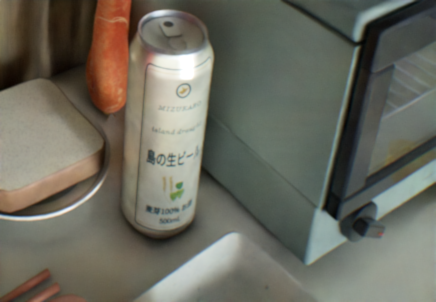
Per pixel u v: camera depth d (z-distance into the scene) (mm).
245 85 582
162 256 600
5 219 632
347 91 494
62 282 579
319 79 512
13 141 644
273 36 541
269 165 581
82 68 810
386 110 634
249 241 584
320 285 577
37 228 623
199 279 568
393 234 619
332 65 498
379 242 612
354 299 567
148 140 562
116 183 667
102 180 636
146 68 537
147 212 594
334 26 489
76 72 804
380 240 614
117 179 671
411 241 613
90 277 582
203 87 544
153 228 600
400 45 479
